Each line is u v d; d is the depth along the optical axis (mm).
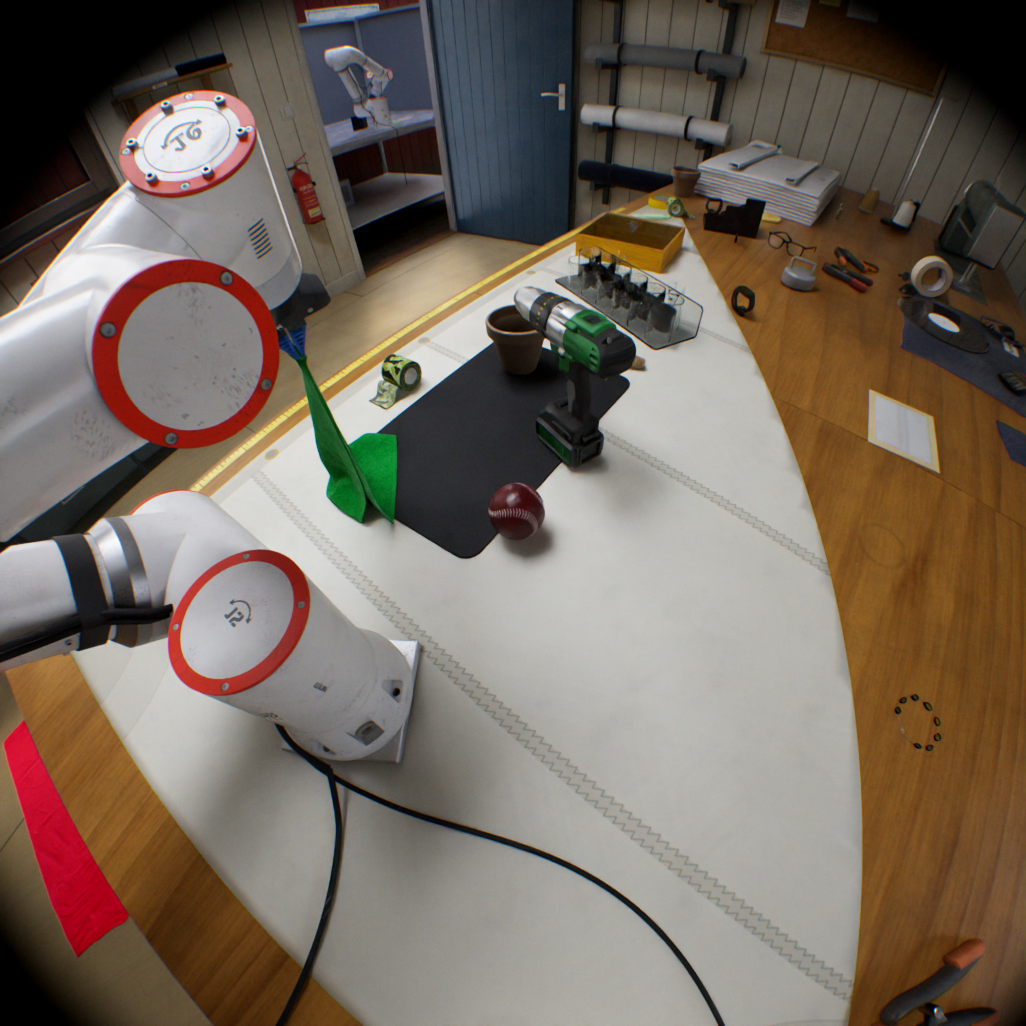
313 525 602
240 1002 310
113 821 388
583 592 544
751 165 1378
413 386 755
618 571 559
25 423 108
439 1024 314
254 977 324
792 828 399
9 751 1097
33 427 111
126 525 288
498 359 799
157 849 378
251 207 201
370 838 400
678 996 326
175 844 383
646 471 649
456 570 562
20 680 468
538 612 530
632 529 593
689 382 767
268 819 405
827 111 1546
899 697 465
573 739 453
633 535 588
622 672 491
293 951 340
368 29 2539
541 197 2632
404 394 753
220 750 439
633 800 421
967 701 457
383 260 2899
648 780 431
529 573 559
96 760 422
